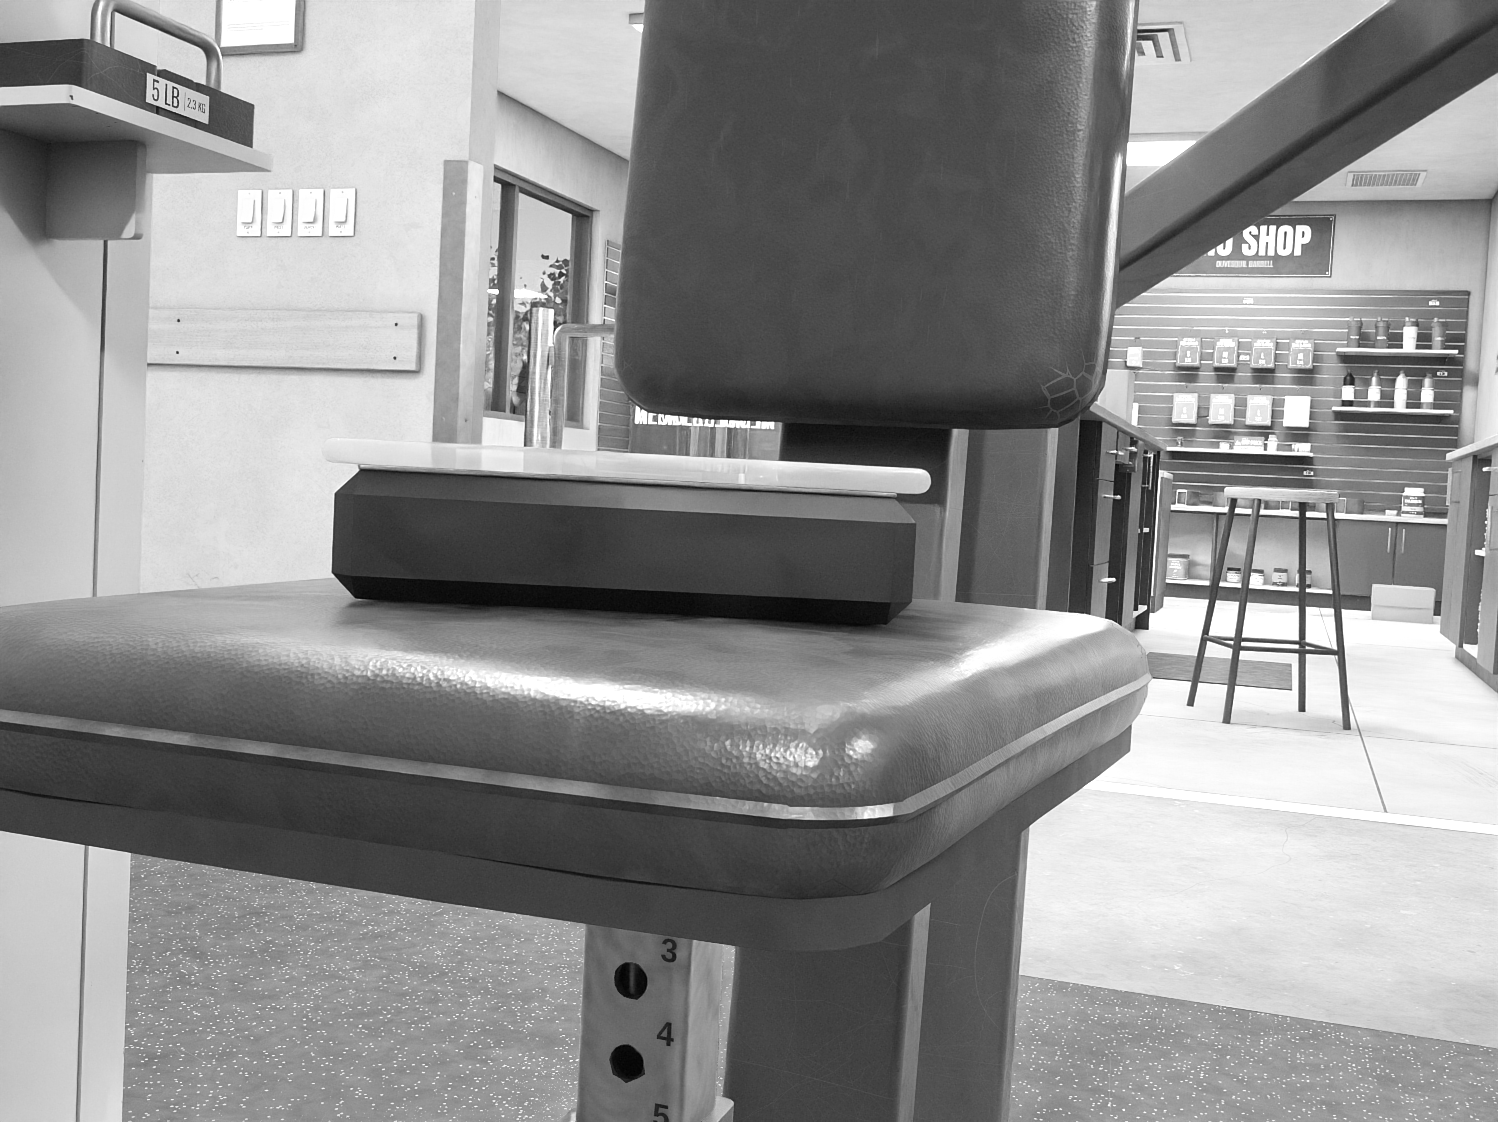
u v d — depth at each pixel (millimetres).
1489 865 2632
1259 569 10214
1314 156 886
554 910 353
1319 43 6779
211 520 3835
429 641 396
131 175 939
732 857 335
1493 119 7889
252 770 373
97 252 1005
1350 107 840
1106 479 5225
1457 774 3574
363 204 3664
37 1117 1005
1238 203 941
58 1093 1021
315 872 373
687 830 337
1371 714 4597
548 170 8992
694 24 822
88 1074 1046
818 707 342
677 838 338
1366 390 10068
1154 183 994
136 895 2024
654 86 828
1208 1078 1573
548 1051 1551
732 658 395
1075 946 2018
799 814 330
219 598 486
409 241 3626
